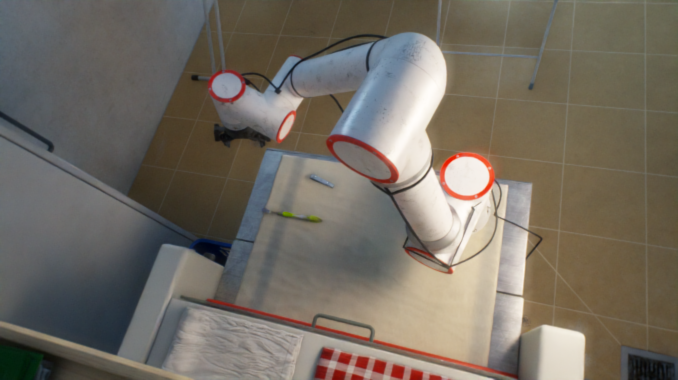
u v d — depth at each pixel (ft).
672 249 5.743
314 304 3.625
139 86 7.756
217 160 7.769
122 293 5.332
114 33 7.069
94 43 6.736
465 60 7.570
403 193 2.271
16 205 3.897
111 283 5.133
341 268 3.704
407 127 1.867
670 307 5.484
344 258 3.733
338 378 2.728
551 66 7.187
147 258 5.673
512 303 3.333
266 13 9.010
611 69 6.950
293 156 4.252
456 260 2.985
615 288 5.689
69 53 6.356
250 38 8.814
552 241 6.079
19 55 5.682
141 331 3.153
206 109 8.295
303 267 3.773
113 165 7.454
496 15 7.824
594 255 5.898
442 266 2.909
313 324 3.237
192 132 8.138
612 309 5.600
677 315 5.435
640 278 5.679
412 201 2.348
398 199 2.351
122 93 7.409
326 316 3.241
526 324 5.724
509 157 6.701
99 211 4.800
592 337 5.520
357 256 3.716
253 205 4.127
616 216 6.043
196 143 8.016
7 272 3.912
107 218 4.924
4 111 5.605
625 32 7.165
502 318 3.305
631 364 5.326
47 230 4.227
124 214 5.165
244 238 4.006
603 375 5.336
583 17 7.441
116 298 5.248
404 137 1.862
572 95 6.903
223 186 7.525
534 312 5.765
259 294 3.757
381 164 1.885
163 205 7.612
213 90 2.952
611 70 6.943
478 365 3.107
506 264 3.456
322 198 4.006
